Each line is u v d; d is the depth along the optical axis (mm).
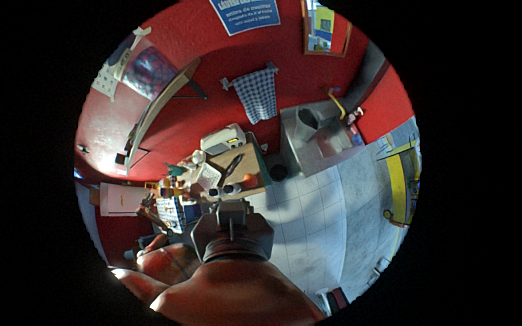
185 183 715
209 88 283
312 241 898
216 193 480
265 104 361
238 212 94
